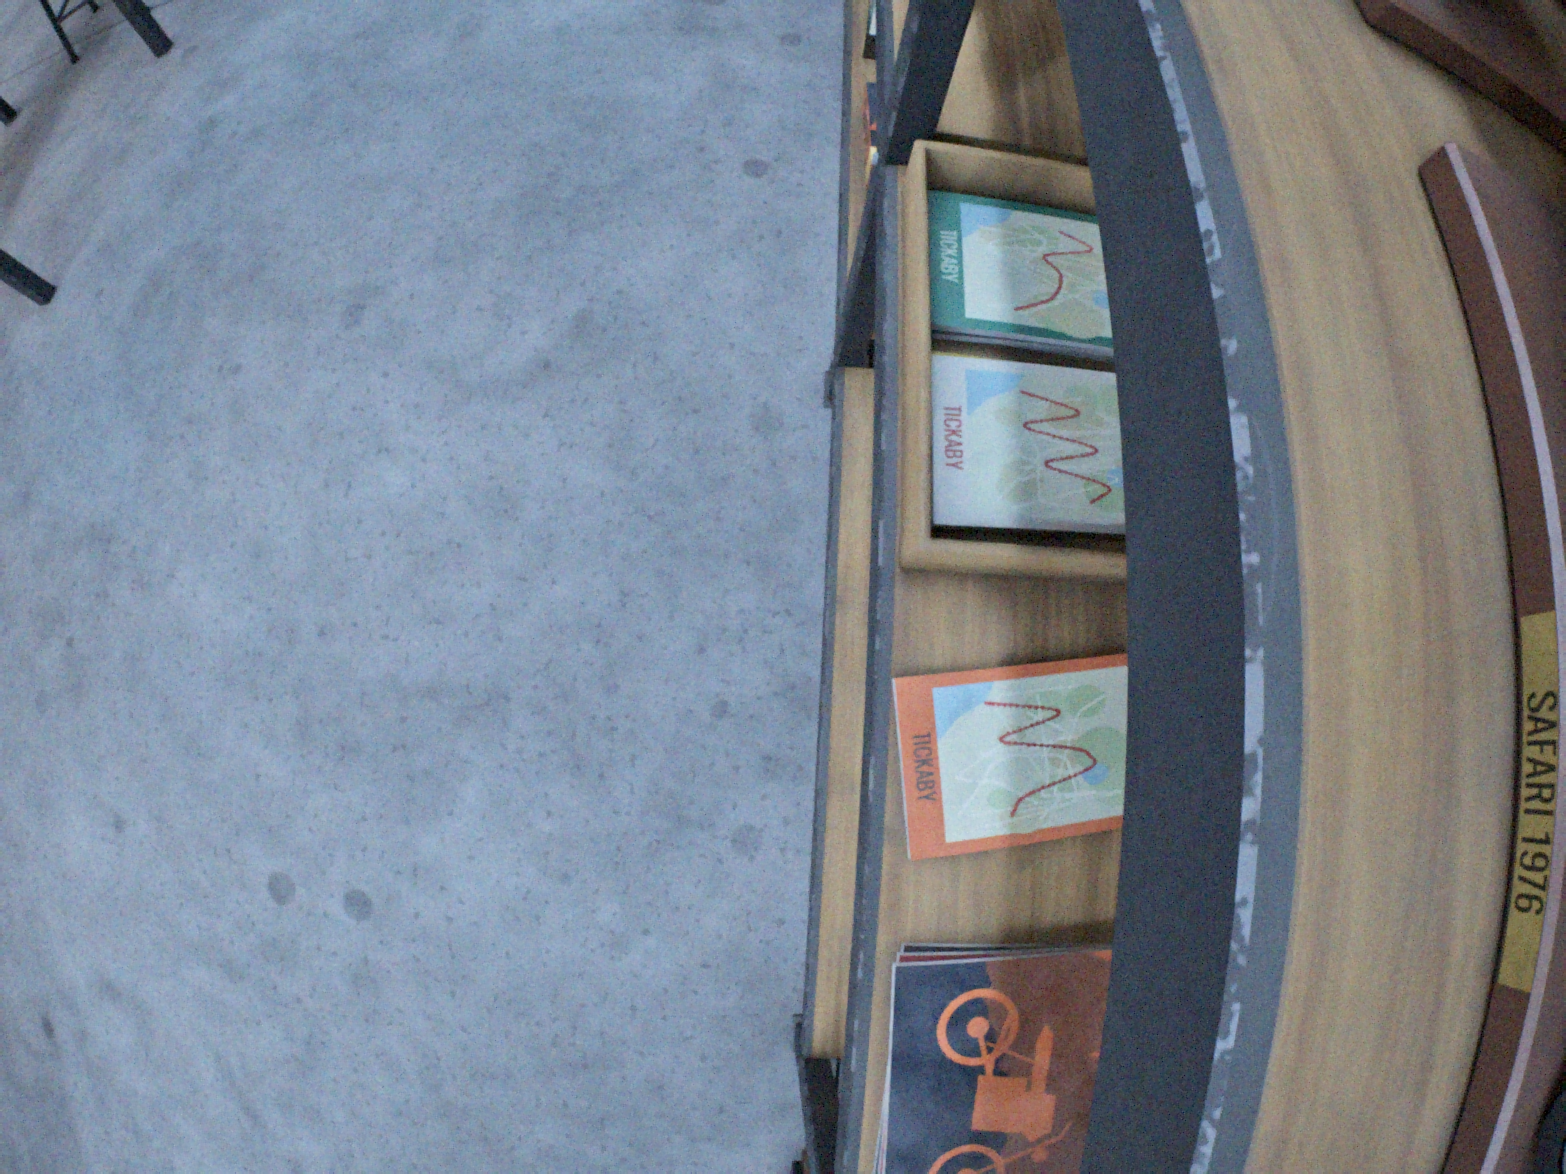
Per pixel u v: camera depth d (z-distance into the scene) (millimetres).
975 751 468
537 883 923
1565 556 92
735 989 914
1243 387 108
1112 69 142
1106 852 468
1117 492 474
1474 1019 93
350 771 930
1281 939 96
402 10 1125
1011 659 484
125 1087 819
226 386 1000
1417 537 106
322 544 972
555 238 1052
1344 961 95
